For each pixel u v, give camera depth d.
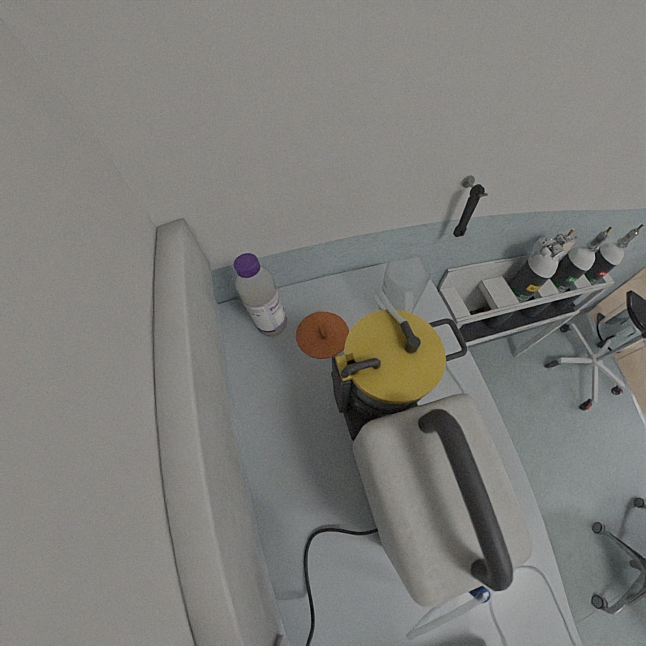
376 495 0.283
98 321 0.214
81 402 0.175
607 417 1.379
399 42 0.231
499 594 0.383
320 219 0.468
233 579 0.228
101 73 0.192
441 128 0.349
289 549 0.418
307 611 0.382
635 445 1.309
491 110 0.326
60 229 0.176
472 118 0.337
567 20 0.244
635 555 0.971
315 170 0.377
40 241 0.155
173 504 0.236
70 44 0.178
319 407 0.505
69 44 0.178
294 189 0.398
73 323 0.182
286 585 0.397
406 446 0.271
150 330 0.304
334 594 0.392
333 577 0.402
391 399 0.295
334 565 0.409
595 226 0.683
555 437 1.347
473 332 0.989
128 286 0.274
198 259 0.409
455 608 0.379
